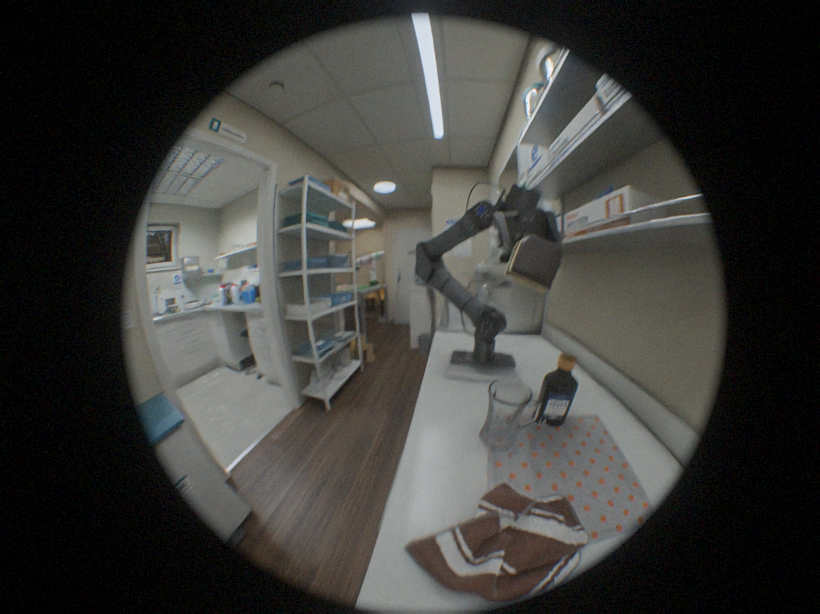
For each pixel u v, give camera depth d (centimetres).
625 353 31.6
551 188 50.5
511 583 6.3
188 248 149.7
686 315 15.6
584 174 36.0
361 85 67.3
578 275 52.8
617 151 21.4
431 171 200.0
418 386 190.1
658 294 22.4
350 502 71.8
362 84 66.6
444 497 18.1
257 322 147.0
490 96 76.7
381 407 156.3
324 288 187.1
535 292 76.2
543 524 10.8
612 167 28.0
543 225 30.5
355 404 157.7
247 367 195.6
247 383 162.9
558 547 7.9
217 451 73.6
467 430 30.0
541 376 45.4
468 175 186.7
